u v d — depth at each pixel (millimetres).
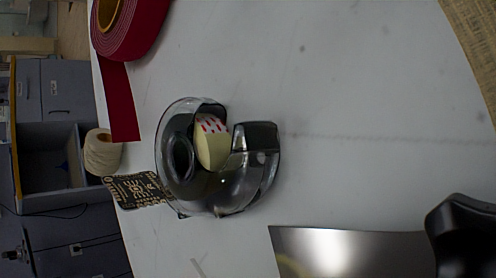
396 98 118
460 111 99
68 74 1668
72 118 1609
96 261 1886
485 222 80
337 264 137
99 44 265
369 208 130
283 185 165
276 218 170
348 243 132
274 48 162
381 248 119
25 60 1488
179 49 227
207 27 201
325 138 145
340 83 136
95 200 1928
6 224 1548
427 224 100
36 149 1780
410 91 113
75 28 3274
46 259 1656
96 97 376
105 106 350
